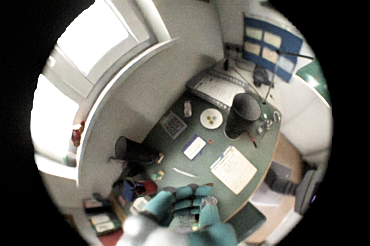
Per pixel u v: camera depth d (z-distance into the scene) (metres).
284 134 0.615
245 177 0.247
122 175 0.436
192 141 0.384
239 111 0.290
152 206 0.072
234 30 0.267
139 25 0.134
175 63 0.364
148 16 0.108
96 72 0.156
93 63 0.124
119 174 0.446
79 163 0.131
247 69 0.476
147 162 0.388
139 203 0.272
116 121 0.302
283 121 0.523
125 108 0.312
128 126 0.371
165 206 0.082
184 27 0.215
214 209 0.092
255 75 0.346
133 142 0.308
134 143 0.309
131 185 0.361
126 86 0.262
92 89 0.188
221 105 0.413
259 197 0.356
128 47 0.195
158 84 0.379
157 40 0.270
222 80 0.474
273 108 0.296
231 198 0.227
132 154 0.278
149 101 0.398
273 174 0.392
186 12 0.130
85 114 0.202
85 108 0.192
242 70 0.486
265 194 0.335
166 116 0.480
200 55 0.436
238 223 0.116
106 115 0.247
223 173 0.294
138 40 0.199
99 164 0.278
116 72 0.249
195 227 0.167
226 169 0.297
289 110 0.364
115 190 0.396
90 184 0.215
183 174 0.347
